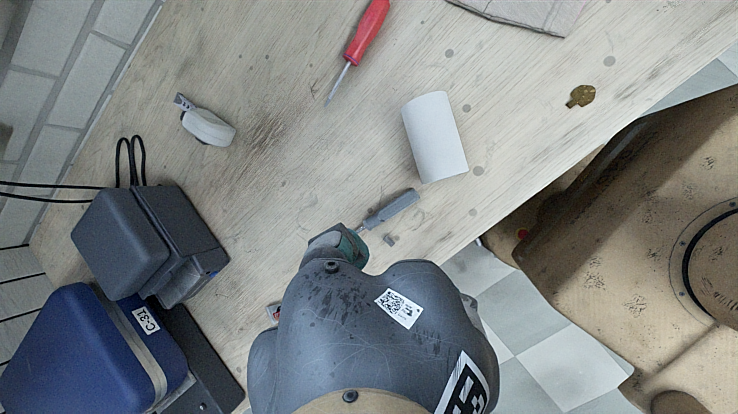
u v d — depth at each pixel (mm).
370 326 91
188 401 520
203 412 511
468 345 93
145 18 529
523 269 525
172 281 488
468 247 1253
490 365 100
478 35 366
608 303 359
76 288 444
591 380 1156
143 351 449
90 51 512
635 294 349
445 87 385
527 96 356
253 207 504
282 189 481
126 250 417
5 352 600
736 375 319
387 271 117
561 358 1183
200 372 516
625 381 375
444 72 383
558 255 436
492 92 368
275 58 460
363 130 427
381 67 409
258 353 115
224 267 539
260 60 469
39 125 553
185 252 462
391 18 397
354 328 89
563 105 345
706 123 331
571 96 340
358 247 186
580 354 1159
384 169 423
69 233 681
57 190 689
